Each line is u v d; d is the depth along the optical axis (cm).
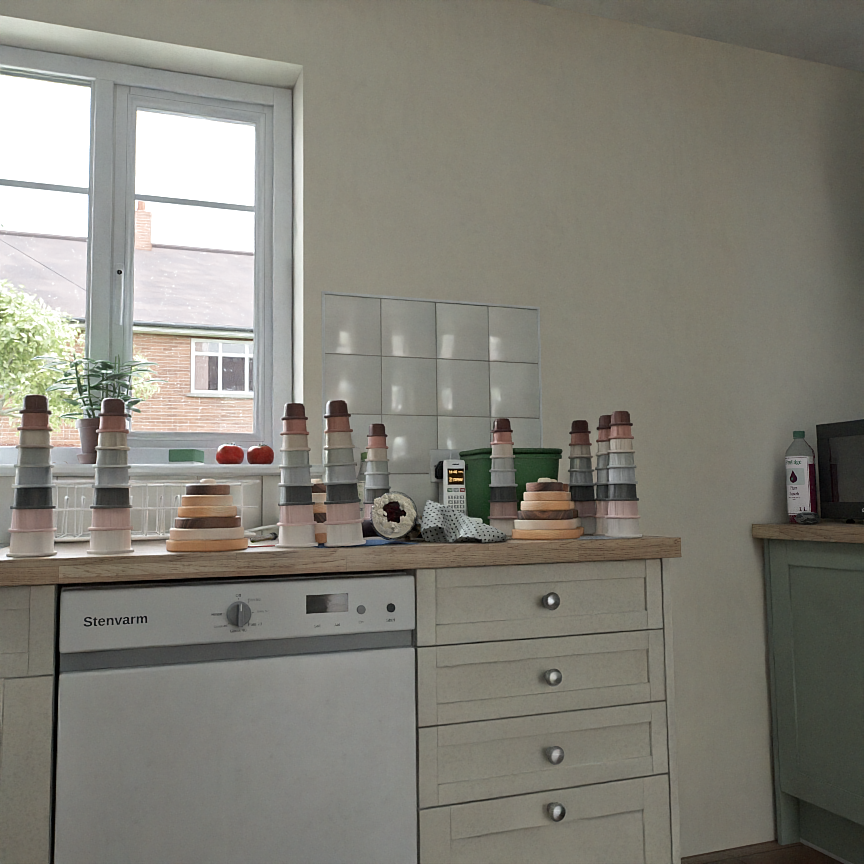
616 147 247.8
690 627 242.3
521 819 159.7
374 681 150.6
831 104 278.4
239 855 140.2
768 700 249.5
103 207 209.4
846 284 273.9
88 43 205.1
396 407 216.9
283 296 223.1
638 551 168.9
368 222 219.2
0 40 203.2
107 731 135.0
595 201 243.7
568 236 239.5
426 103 227.8
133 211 214.5
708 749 240.9
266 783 142.7
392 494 167.9
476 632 159.8
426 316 221.9
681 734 238.3
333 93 218.9
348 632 149.4
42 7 196.1
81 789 133.0
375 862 147.9
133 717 136.5
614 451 176.9
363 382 214.4
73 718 133.5
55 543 183.6
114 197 212.0
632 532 174.5
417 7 229.4
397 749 150.9
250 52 212.3
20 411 138.9
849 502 237.7
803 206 270.5
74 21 198.3
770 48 268.8
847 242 275.7
